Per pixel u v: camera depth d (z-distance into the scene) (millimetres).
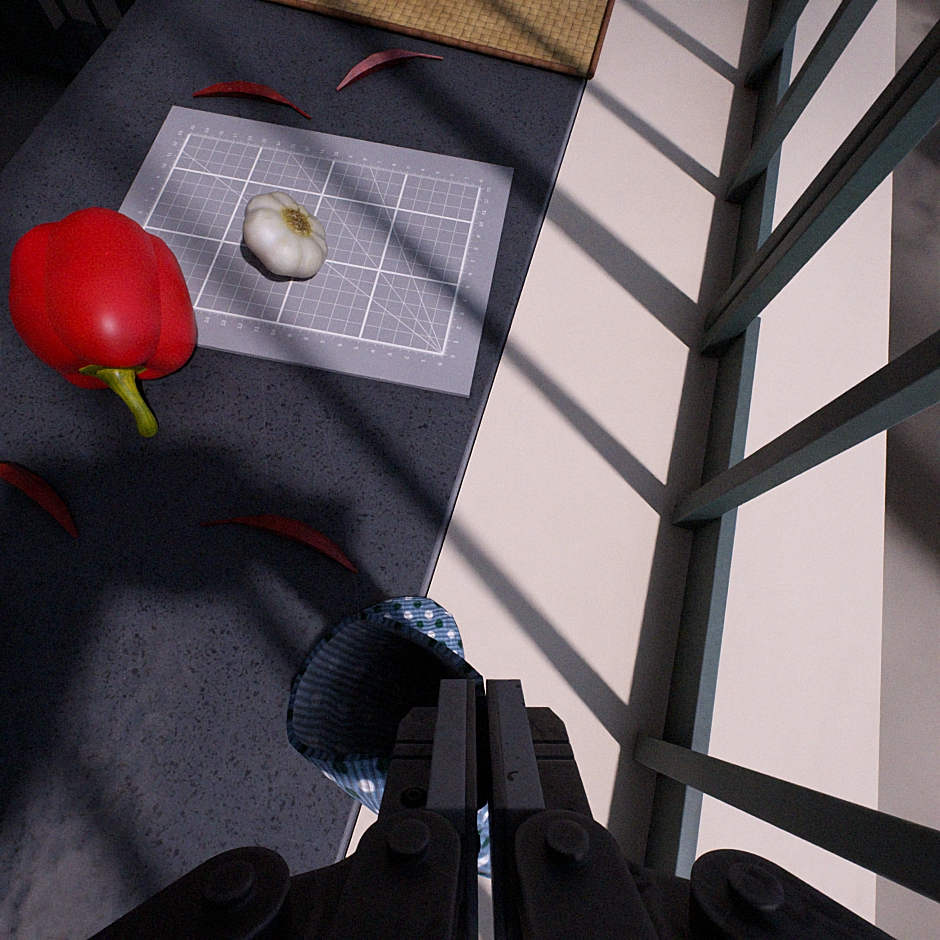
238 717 246
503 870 69
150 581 265
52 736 240
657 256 347
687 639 254
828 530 290
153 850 228
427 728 93
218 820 233
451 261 334
